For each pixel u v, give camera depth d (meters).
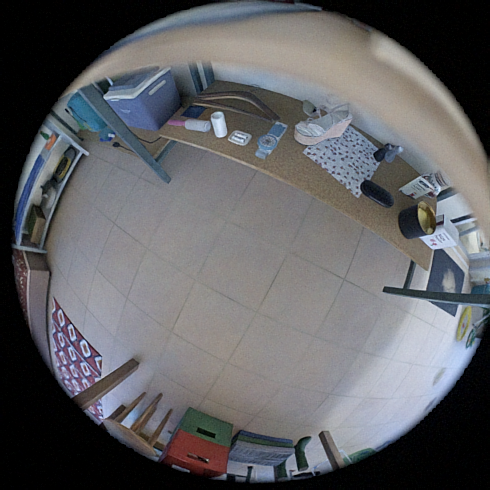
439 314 0.770
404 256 0.833
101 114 0.297
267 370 0.742
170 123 0.587
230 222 0.849
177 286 0.801
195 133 0.594
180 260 0.820
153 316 0.774
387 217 0.553
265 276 0.814
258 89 0.641
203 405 0.694
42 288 0.643
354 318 0.784
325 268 0.822
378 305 0.793
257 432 0.658
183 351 0.750
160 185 0.877
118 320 0.761
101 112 0.291
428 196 0.533
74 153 0.832
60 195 0.880
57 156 0.777
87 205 0.862
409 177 0.585
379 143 0.606
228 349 0.759
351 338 0.767
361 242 0.842
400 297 0.797
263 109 0.586
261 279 0.812
